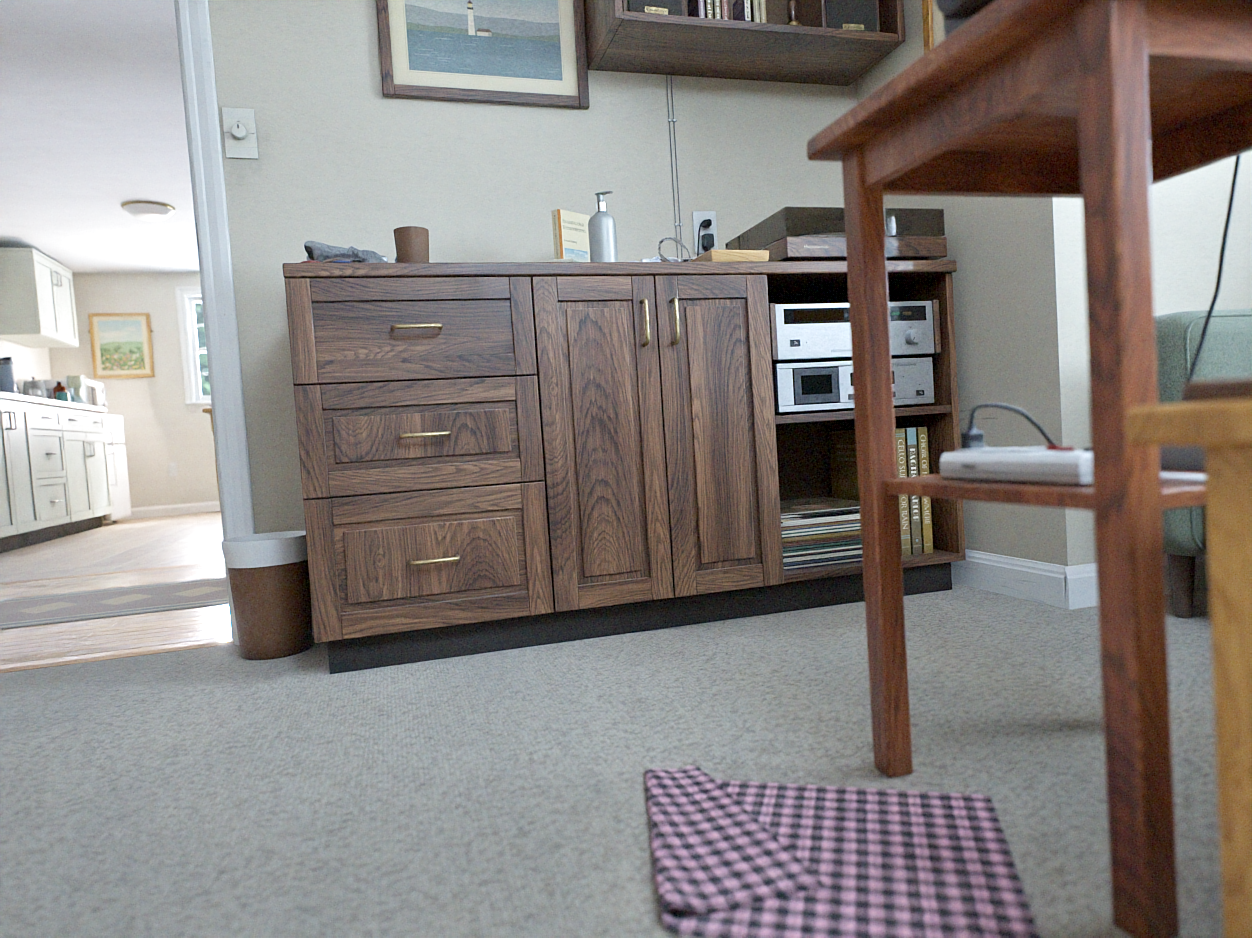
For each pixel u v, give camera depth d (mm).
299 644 1809
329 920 766
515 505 1668
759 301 1810
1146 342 639
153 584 3012
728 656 1561
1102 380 652
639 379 1736
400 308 1602
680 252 2241
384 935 737
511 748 1164
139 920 790
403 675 1579
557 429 1689
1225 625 520
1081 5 646
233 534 1933
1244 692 512
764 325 1814
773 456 1828
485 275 1642
